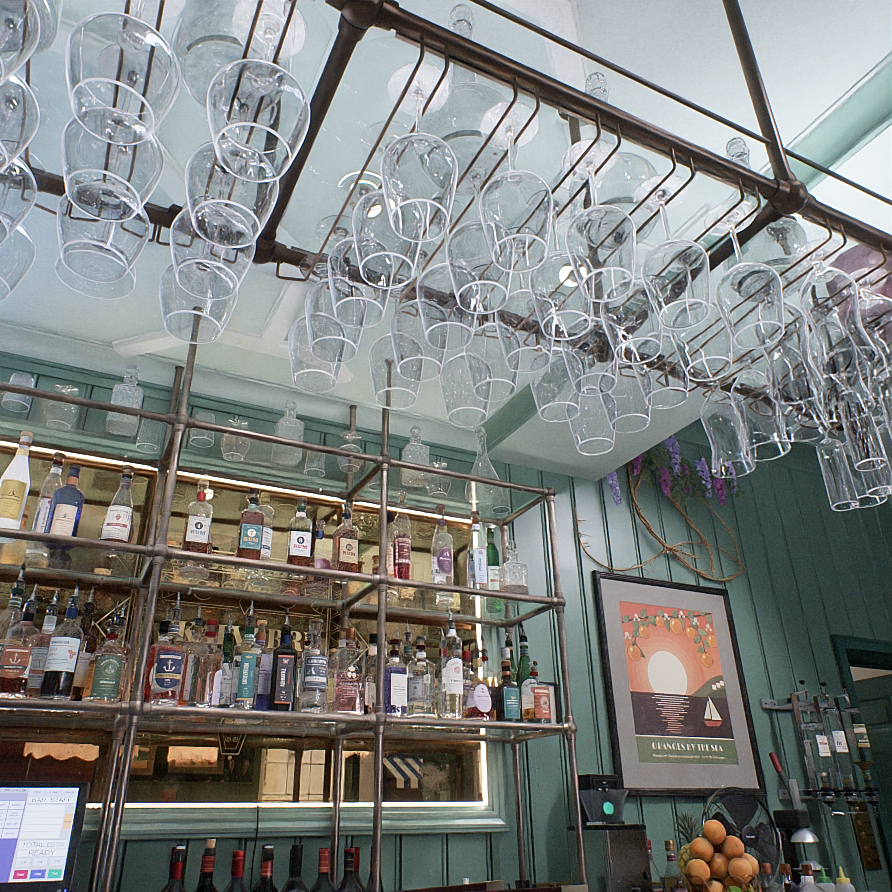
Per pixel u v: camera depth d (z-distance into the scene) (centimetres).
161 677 205.8
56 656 196.2
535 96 96.2
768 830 294.8
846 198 201.5
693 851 258.5
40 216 214.4
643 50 171.9
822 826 338.2
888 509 465.2
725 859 256.6
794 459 438.7
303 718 214.6
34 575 230.7
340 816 245.5
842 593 412.0
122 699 227.2
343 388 300.5
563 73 173.9
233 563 224.2
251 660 218.3
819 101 184.9
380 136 98.5
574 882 249.0
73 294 245.5
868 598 420.2
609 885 235.0
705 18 165.3
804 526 421.4
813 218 120.3
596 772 298.0
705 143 195.7
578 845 236.7
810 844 330.9
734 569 381.4
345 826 244.3
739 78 178.8
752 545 395.0
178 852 199.9
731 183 113.0
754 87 126.5
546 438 322.5
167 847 223.3
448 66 90.2
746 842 288.1
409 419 320.4
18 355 262.2
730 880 254.8
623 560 350.4
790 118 189.2
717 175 112.0
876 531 450.0
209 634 218.3
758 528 402.8
